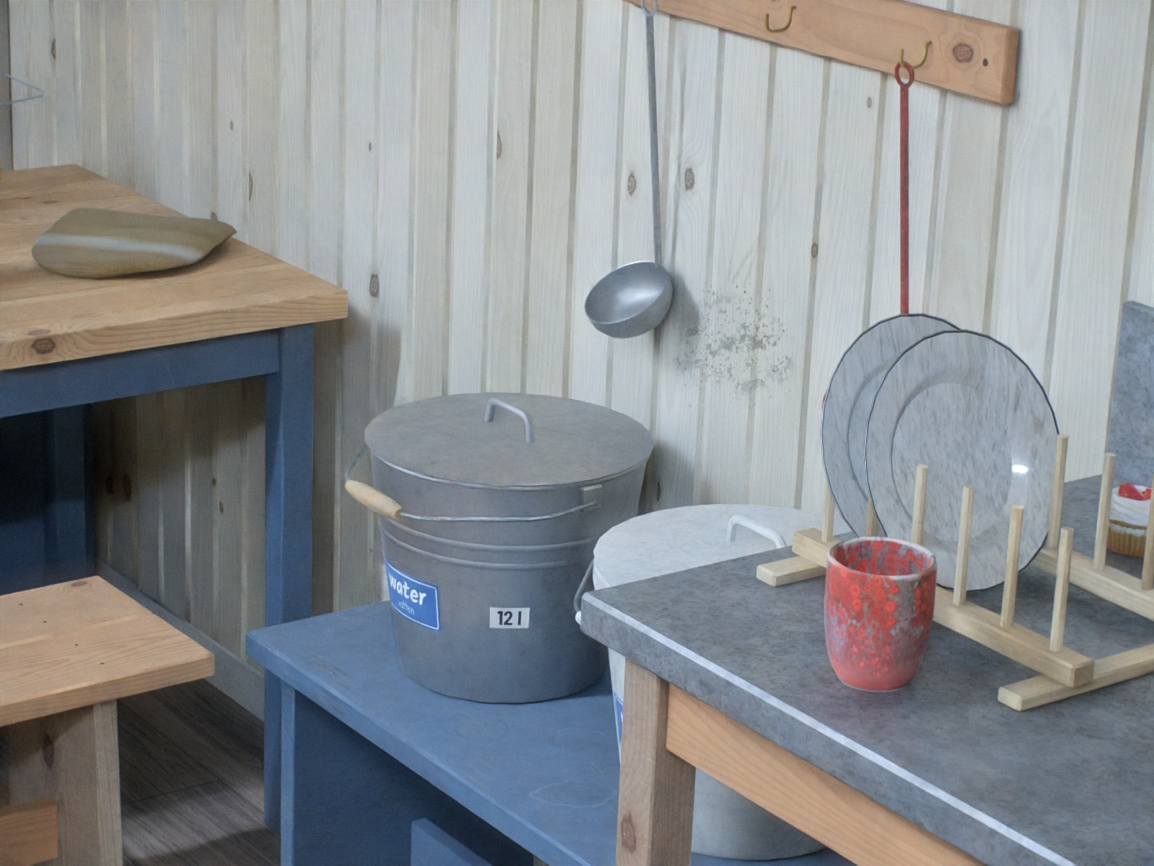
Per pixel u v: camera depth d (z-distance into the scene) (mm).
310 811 3201
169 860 3604
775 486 2974
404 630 3013
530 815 2738
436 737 2900
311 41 3636
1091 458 2583
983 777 1925
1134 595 2188
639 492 3004
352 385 3674
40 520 4224
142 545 4271
